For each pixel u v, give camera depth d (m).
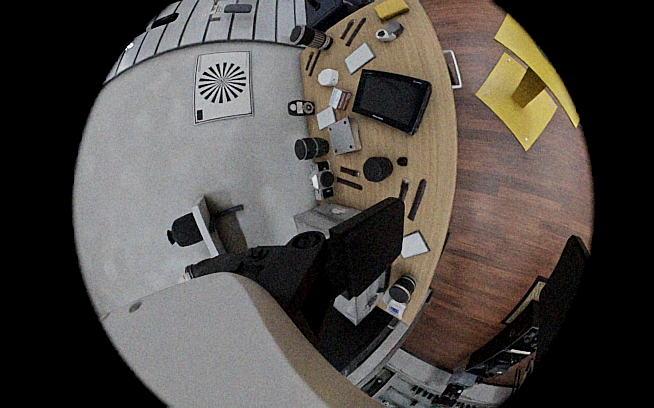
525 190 0.438
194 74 0.239
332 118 0.465
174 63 0.162
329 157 0.552
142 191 0.230
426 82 0.205
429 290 1.179
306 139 0.472
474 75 0.439
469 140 0.669
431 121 0.258
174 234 0.260
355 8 0.244
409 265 0.427
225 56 0.280
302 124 0.576
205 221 0.308
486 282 0.742
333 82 0.388
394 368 1.428
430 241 0.352
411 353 1.628
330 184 0.553
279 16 0.294
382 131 0.360
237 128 0.418
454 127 0.226
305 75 0.483
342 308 0.506
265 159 0.515
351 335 0.555
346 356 0.455
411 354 1.610
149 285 0.242
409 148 0.323
